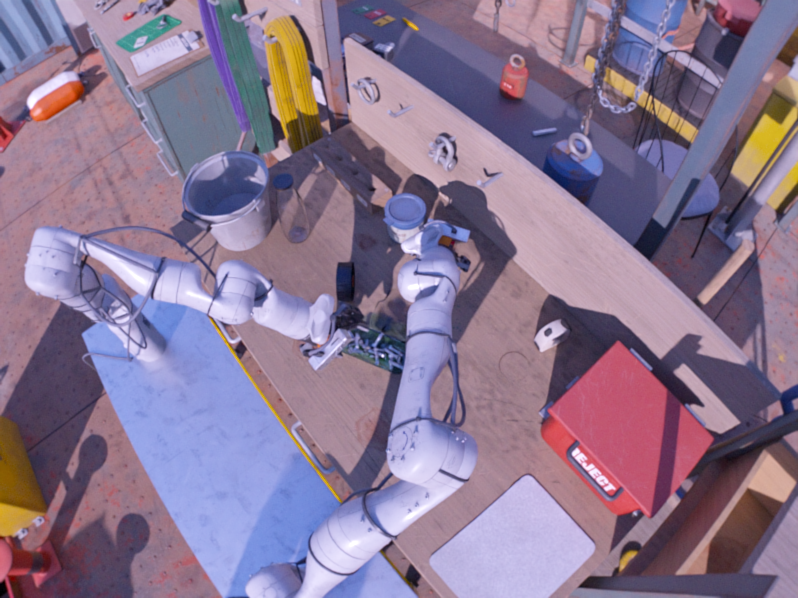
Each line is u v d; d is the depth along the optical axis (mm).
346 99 1483
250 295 803
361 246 1260
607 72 2898
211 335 1353
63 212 2524
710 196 1849
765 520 845
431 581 864
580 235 963
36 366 2032
